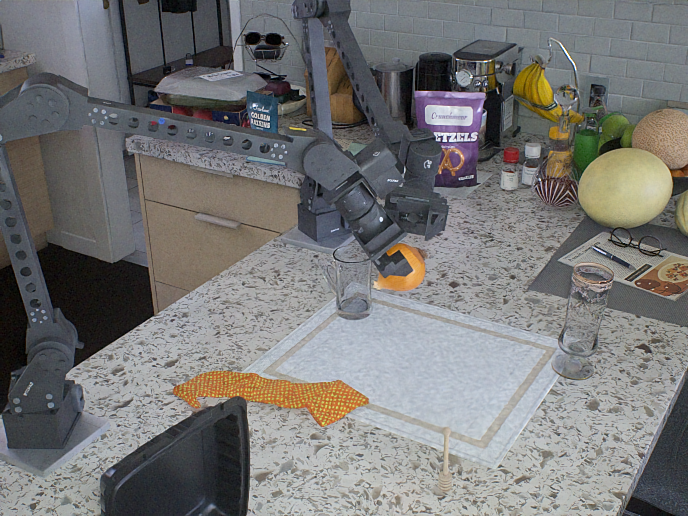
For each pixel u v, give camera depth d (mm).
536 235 2138
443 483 1339
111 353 1704
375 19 2912
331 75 2885
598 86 2566
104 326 3582
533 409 1518
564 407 1529
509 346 1696
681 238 2108
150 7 5247
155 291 3069
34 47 3814
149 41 5300
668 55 2486
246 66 3258
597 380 1599
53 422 1405
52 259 4125
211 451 1182
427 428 1477
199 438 1154
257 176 2590
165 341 1739
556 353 1672
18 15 3788
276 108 2558
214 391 1568
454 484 1360
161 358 1685
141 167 2868
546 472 1381
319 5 1826
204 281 2922
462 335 1733
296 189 2572
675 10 2431
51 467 1393
